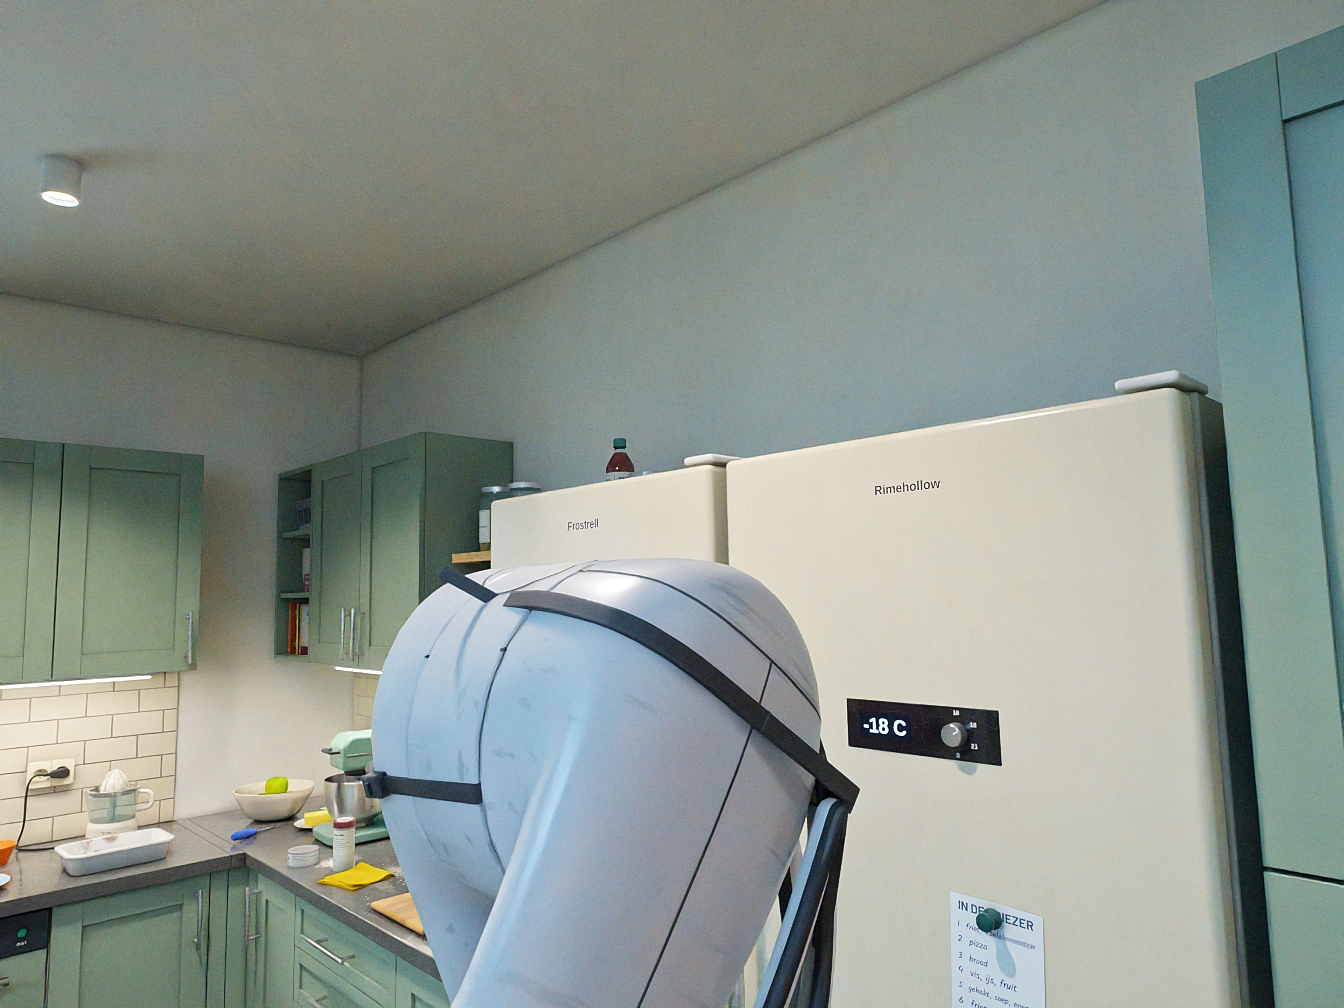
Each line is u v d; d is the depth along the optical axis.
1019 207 1.671
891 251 1.871
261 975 2.596
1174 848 0.832
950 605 1.011
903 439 1.069
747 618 0.207
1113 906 0.867
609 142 2.025
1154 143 1.503
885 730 1.061
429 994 1.905
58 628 2.659
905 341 1.833
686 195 2.302
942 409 1.763
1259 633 0.825
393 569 2.736
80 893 2.400
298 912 2.430
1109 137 1.558
